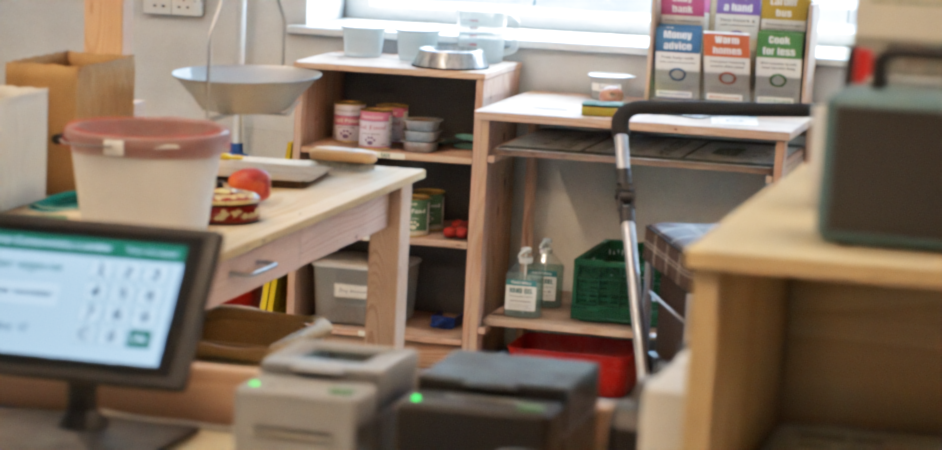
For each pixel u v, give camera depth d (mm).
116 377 2277
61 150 4108
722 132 5485
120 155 3557
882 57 1827
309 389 2191
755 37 5864
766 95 5827
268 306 6049
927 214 1800
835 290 2135
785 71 5789
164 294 2295
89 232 2335
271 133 6306
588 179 6110
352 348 2314
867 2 2114
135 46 6356
